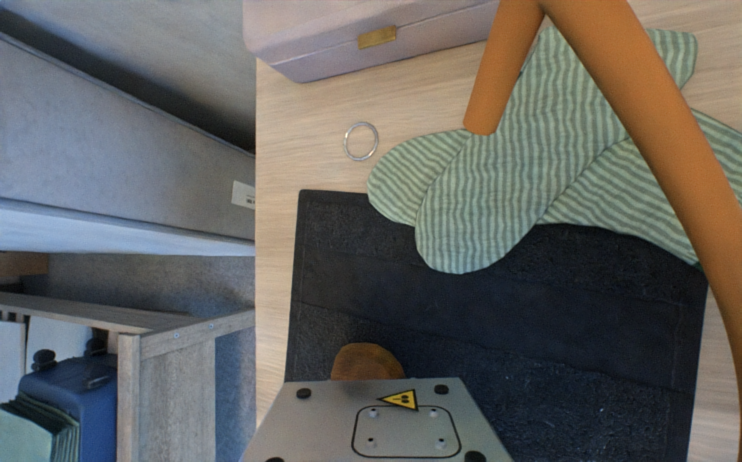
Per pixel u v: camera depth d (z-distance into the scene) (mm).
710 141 153
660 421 159
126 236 706
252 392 1254
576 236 176
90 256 1735
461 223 194
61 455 791
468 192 193
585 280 174
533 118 180
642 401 163
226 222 676
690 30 160
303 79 244
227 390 1308
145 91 703
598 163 171
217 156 656
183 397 957
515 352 187
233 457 1289
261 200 272
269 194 268
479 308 196
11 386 1404
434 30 187
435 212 200
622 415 166
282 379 260
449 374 202
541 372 181
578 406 174
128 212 508
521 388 185
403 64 222
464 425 109
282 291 261
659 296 160
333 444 100
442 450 97
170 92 708
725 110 154
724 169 151
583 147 170
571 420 175
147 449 864
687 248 153
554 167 176
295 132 258
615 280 168
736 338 50
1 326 1459
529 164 181
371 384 142
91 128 464
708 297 156
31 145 407
